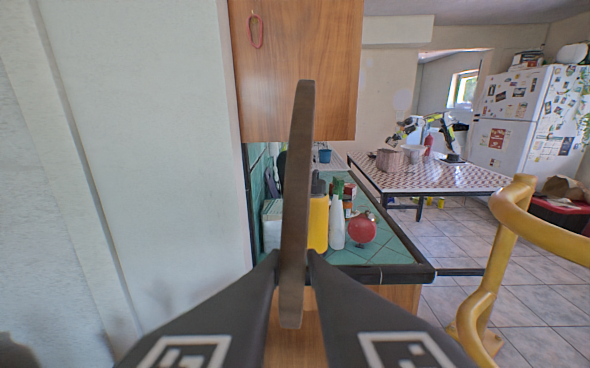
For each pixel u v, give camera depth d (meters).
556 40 2.816
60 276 0.610
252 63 0.523
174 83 0.462
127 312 0.634
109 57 0.448
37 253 0.587
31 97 0.456
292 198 0.113
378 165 1.842
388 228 0.927
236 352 0.054
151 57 0.448
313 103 0.143
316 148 2.727
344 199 0.966
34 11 0.415
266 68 0.526
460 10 2.423
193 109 0.478
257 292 0.083
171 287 0.627
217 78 0.459
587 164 2.538
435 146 3.945
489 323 1.475
